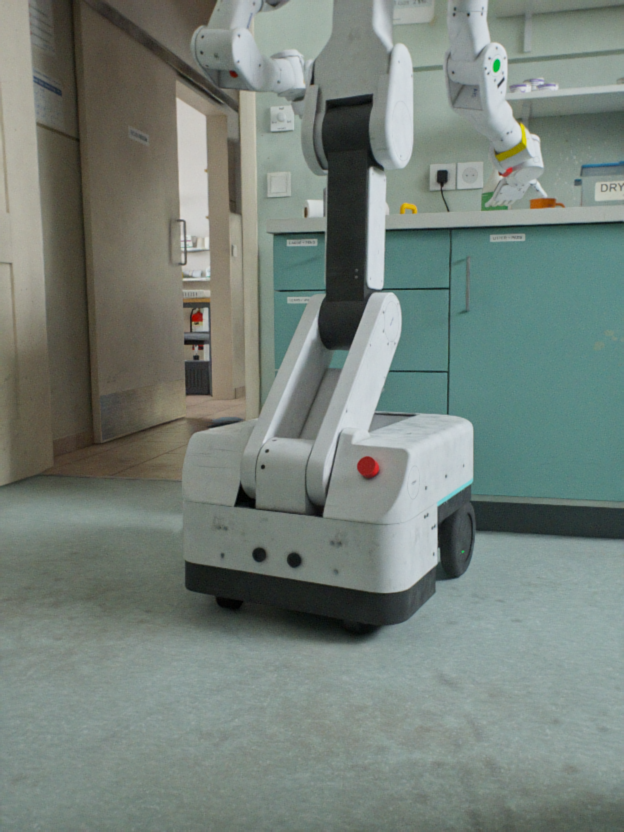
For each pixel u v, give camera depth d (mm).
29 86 3152
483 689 1369
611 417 2158
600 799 1067
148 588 1876
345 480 1563
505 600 1785
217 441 1723
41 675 1435
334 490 1564
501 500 2273
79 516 2543
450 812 1039
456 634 1599
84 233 3816
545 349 2175
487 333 2206
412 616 1693
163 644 1560
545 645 1547
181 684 1393
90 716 1288
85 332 3843
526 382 2198
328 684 1389
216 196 5731
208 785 1099
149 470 3273
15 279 3013
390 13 1836
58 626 1656
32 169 3178
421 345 2252
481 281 2192
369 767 1139
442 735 1223
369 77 1775
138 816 1035
